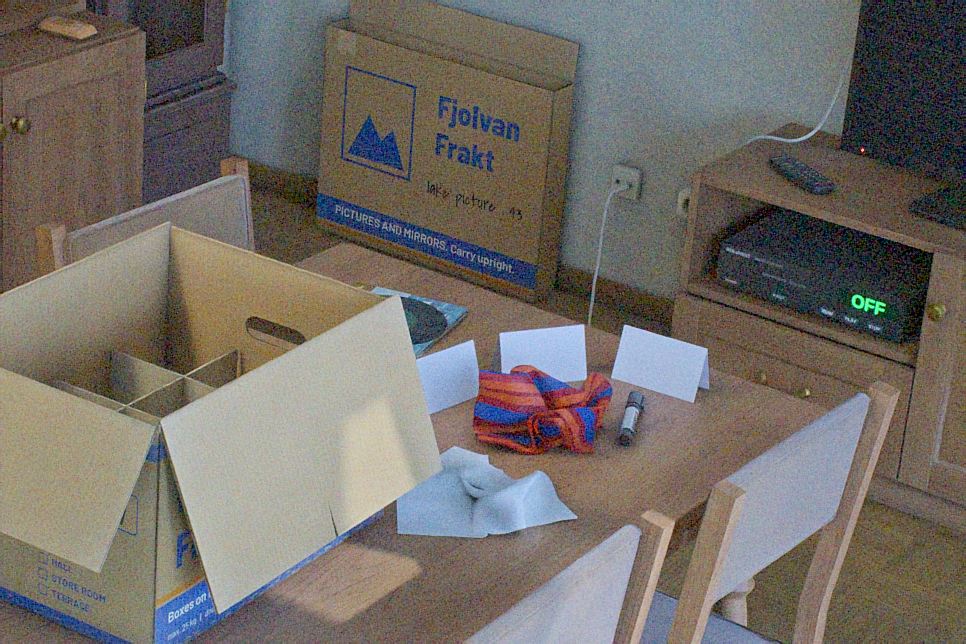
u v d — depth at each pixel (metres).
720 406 3.489
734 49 5.287
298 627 2.874
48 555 2.809
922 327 4.693
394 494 2.967
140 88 4.991
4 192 4.747
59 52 4.791
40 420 2.723
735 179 4.850
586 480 3.257
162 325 3.213
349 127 5.789
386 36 5.751
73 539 2.672
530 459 3.298
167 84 5.505
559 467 3.284
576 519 3.159
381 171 5.775
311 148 6.029
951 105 4.718
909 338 4.802
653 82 5.425
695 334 4.961
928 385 4.698
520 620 2.696
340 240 5.884
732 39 5.283
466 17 5.624
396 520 3.120
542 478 3.182
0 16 4.894
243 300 3.138
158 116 5.460
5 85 4.663
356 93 5.746
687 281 4.958
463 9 5.652
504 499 3.112
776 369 4.883
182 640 2.811
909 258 4.915
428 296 3.753
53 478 2.699
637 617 2.941
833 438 3.203
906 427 4.752
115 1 5.249
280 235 5.883
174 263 3.181
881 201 4.804
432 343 3.599
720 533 2.989
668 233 5.521
